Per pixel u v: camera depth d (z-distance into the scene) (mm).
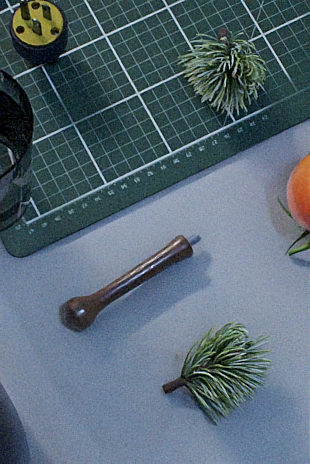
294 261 792
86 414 757
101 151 809
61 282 783
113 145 811
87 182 802
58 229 791
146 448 751
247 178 809
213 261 790
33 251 786
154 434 754
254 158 813
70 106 818
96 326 775
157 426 756
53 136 811
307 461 752
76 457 749
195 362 743
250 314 780
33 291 781
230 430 756
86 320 757
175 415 758
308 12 845
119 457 749
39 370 765
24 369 765
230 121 818
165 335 774
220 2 846
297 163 813
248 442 754
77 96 821
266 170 811
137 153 809
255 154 814
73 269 786
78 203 797
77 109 818
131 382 764
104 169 805
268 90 826
